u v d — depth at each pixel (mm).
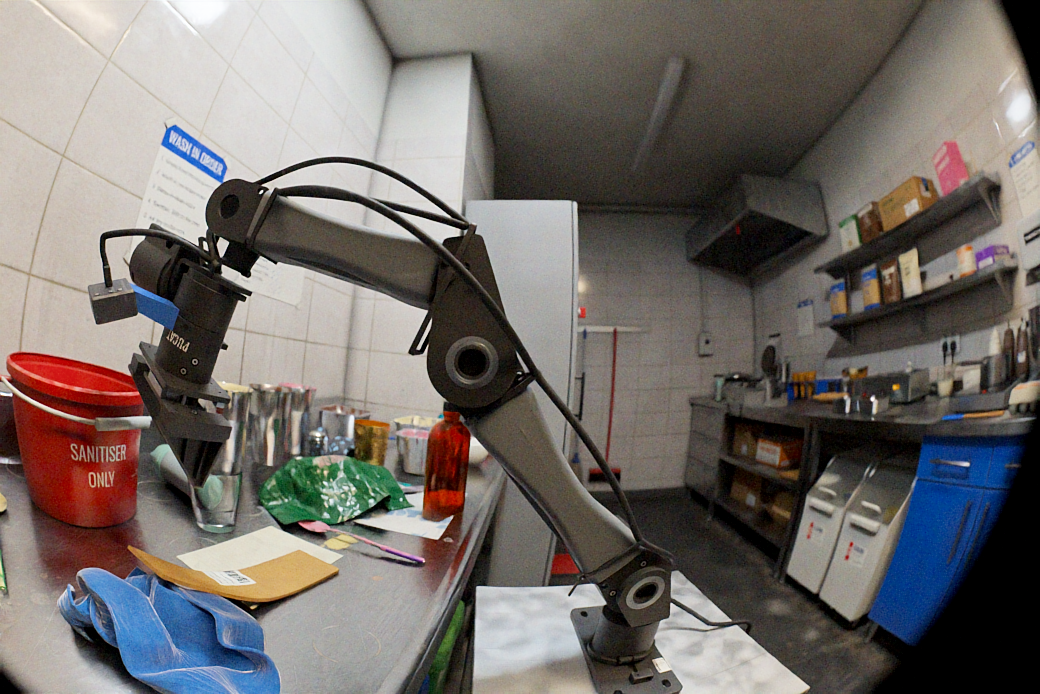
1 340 279
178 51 614
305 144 1158
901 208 840
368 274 299
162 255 312
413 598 312
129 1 448
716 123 1932
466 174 1640
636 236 3234
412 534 492
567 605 331
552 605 335
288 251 308
